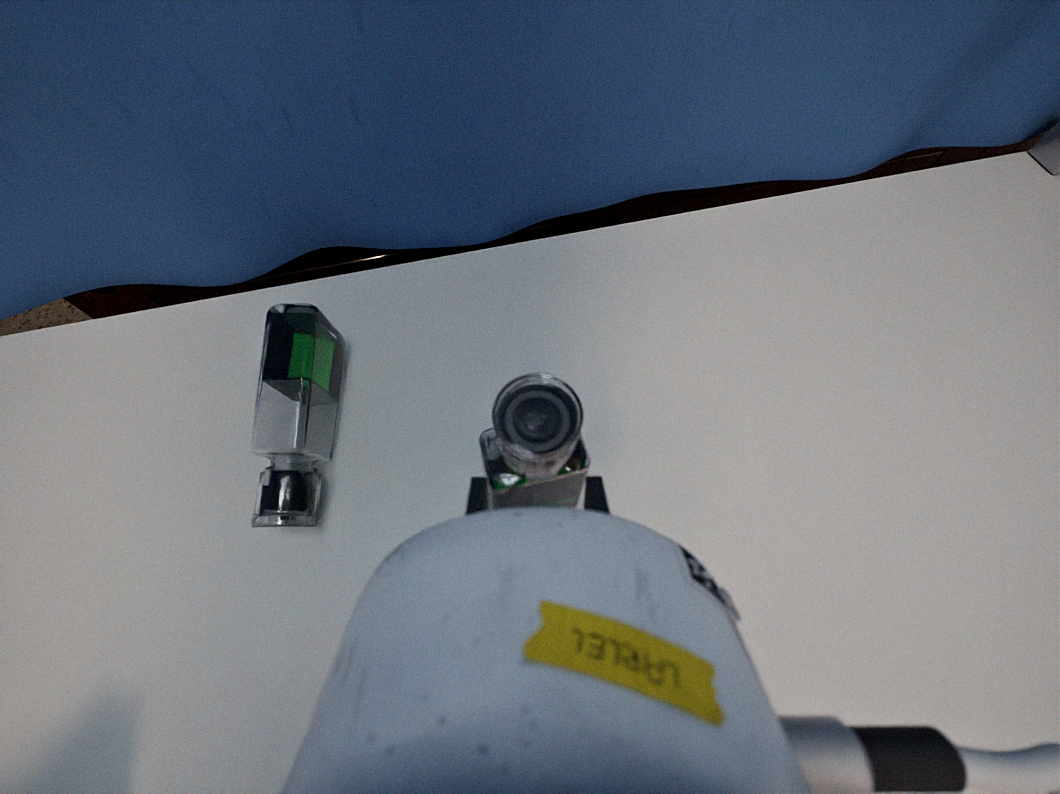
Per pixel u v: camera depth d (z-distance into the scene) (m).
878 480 0.222
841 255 0.284
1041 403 0.241
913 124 0.293
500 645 0.061
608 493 0.219
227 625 0.193
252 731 0.178
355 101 0.201
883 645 0.192
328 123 0.211
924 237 0.291
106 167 0.198
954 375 0.248
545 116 0.231
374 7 0.171
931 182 0.312
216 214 0.232
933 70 0.253
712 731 0.055
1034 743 0.177
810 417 0.236
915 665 0.189
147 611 0.195
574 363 0.249
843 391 0.243
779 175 0.309
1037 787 0.067
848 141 0.287
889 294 0.271
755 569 0.204
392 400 0.239
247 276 0.270
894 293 0.271
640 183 0.295
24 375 0.244
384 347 0.253
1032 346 0.256
